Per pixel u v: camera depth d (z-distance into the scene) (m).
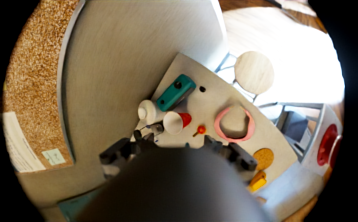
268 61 0.415
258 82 0.476
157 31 0.298
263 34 0.646
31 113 0.095
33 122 0.107
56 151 0.229
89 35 0.163
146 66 0.386
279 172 0.213
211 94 0.374
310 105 0.193
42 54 0.073
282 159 0.214
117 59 0.279
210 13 0.358
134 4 0.176
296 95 0.531
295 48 0.430
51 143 0.197
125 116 0.504
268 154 0.250
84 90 0.255
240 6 0.690
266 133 0.264
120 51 0.267
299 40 0.349
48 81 0.124
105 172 0.065
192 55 0.536
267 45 0.654
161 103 0.402
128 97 0.433
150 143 0.098
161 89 0.502
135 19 0.217
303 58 0.386
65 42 0.114
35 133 0.119
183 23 0.333
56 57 0.114
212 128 0.379
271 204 0.548
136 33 0.257
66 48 0.134
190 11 0.299
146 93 0.504
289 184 0.465
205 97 0.388
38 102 0.114
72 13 0.077
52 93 0.150
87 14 0.116
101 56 0.232
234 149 0.092
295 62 0.479
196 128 0.407
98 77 0.269
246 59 0.498
